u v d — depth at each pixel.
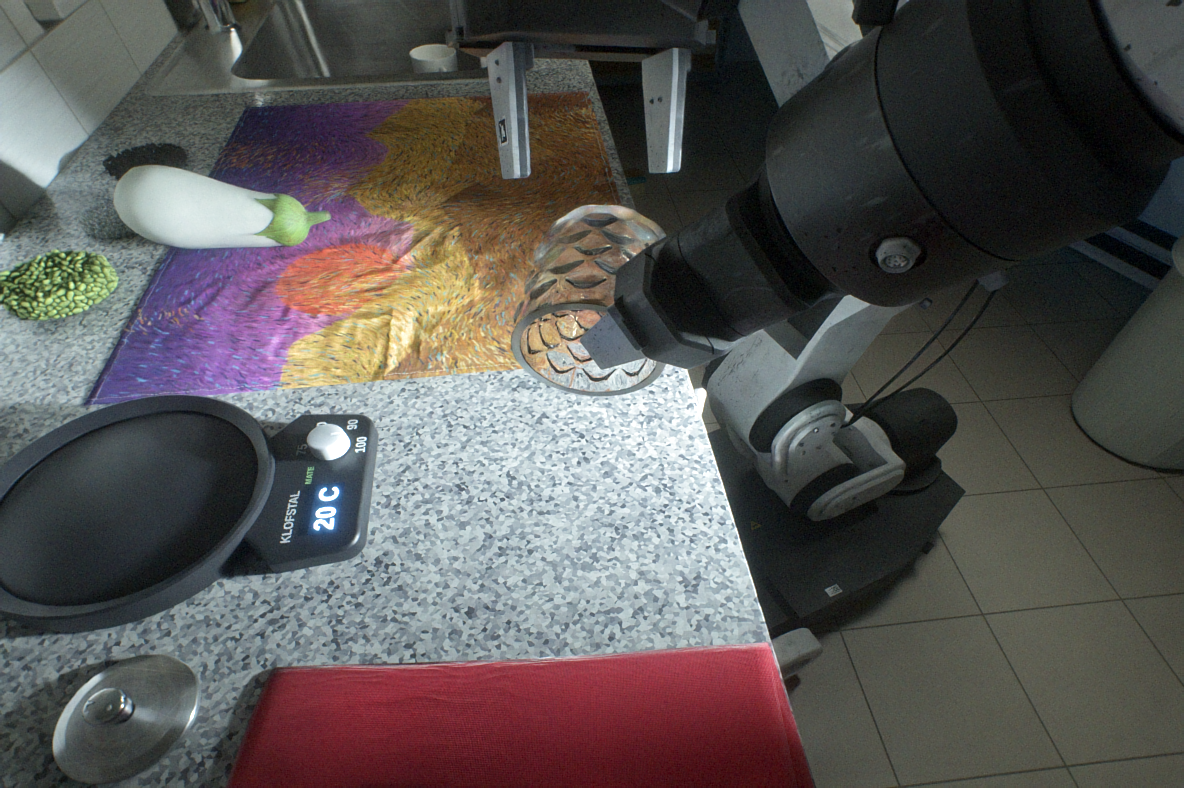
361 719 0.330
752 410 0.840
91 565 0.375
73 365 0.506
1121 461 1.554
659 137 0.333
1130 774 1.111
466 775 0.314
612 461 0.445
